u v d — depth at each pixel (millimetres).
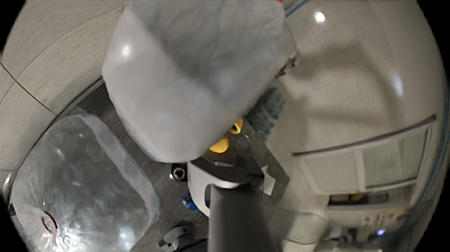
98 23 124
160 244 256
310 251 1813
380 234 1154
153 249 253
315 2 663
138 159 312
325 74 1019
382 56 521
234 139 473
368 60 647
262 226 106
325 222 2288
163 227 291
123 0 126
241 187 158
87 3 77
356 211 1623
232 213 121
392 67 484
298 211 1773
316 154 1578
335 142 1341
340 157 1349
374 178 1094
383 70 573
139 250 233
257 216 118
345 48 748
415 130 421
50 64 87
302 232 1749
